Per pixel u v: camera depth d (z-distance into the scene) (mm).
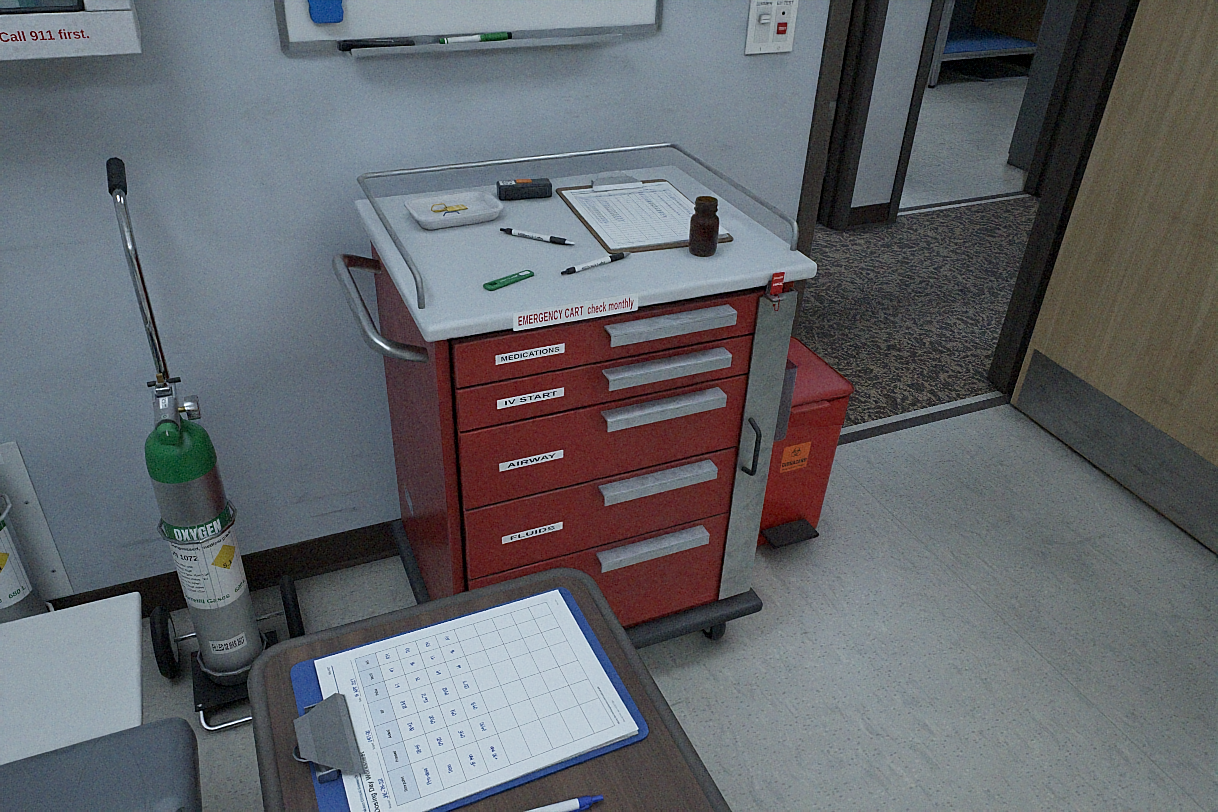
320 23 1554
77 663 1156
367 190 1587
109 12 1313
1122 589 2221
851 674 1973
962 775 1773
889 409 2862
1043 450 2703
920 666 1998
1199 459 2322
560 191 1749
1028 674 1989
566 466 1540
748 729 1846
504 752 896
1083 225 2526
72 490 1835
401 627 1035
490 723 924
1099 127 2427
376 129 1710
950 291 3595
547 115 1829
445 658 991
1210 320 2233
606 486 1591
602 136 1900
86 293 1655
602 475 1583
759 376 1601
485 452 1457
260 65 1578
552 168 1892
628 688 974
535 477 1525
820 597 2164
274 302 1802
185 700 1858
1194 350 2285
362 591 2130
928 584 2213
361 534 2172
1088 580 2244
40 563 1879
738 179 2088
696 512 1728
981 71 6741
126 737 1011
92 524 1889
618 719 929
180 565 1667
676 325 1441
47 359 1686
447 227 1586
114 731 1074
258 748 897
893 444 2703
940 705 1912
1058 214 2637
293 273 1788
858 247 3931
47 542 1862
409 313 1486
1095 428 2605
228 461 1939
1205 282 2228
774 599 2153
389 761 883
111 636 1195
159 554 1988
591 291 1400
